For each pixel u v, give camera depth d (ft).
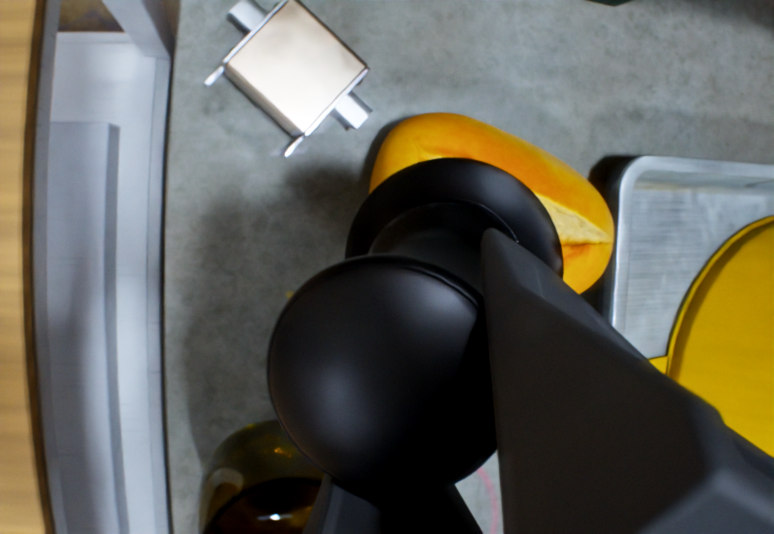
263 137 1.031
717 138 1.249
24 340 0.879
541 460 0.190
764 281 1.184
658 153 1.217
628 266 1.105
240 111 1.015
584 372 0.197
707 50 1.213
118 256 2.994
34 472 0.907
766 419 1.143
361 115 1.011
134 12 1.965
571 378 0.202
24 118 0.830
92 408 2.751
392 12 1.049
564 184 0.992
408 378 0.315
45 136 0.968
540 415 0.206
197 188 1.017
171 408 1.061
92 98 2.843
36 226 0.952
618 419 0.168
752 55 1.244
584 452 0.173
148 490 3.204
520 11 1.103
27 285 0.892
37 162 0.934
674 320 1.275
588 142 1.175
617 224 1.092
